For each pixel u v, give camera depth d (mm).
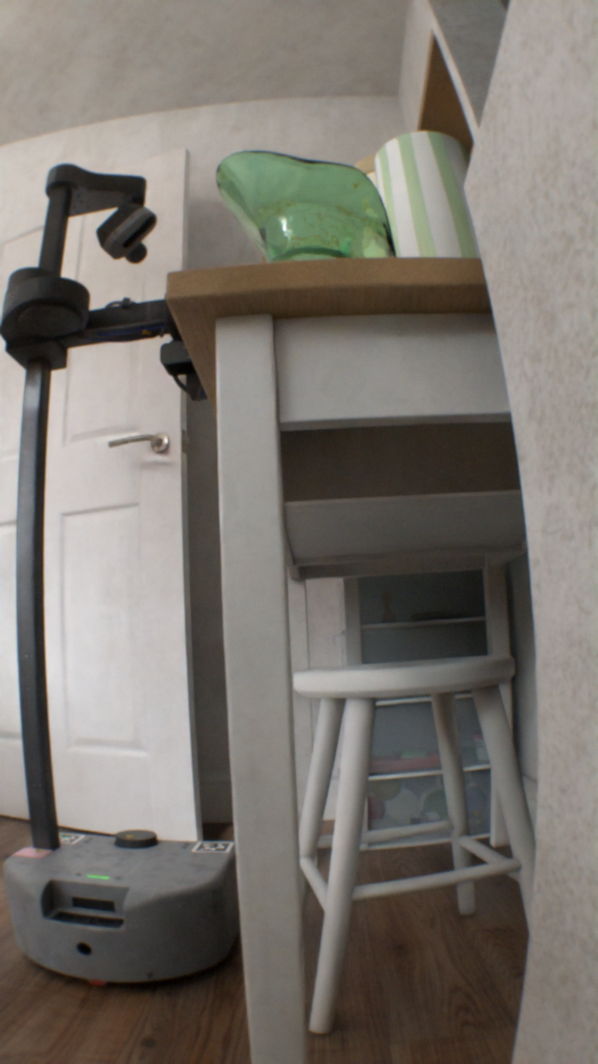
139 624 1645
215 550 1889
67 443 1800
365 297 441
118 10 1617
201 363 540
